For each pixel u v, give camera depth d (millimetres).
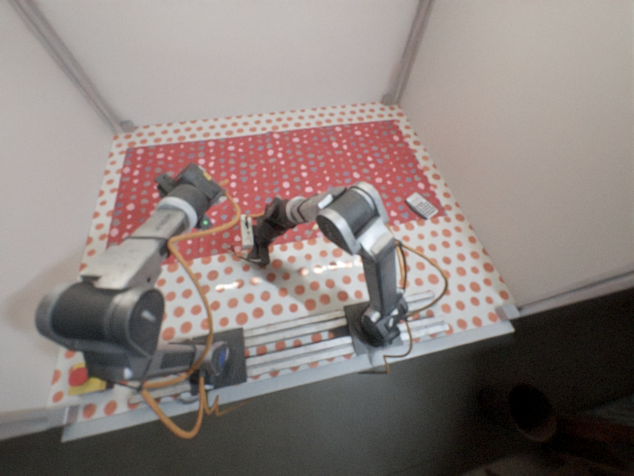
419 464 1149
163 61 885
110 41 805
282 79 1027
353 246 368
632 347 1434
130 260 276
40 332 239
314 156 1017
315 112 1156
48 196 688
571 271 588
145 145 1014
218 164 977
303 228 850
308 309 720
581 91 511
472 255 824
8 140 603
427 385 1307
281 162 994
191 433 343
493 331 711
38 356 590
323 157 1016
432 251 826
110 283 251
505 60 658
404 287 511
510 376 1340
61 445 1133
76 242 757
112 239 804
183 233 365
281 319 704
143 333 258
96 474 1090
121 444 1144
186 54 881
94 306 240
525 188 665
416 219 884
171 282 744
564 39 524
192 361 412
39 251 636
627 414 1109
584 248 554
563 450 1191
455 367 1353
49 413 551
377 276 405
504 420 1087
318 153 1026
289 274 769
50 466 1096
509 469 1150
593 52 482
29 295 593
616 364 1386
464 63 789
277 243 819
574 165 546
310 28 893
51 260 665
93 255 776
